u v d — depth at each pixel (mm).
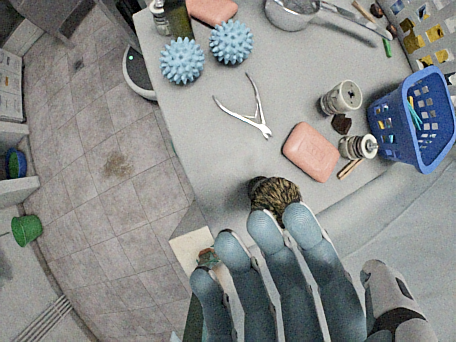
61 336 907
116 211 1217
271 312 77
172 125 284
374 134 290
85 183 1189
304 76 288
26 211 1163
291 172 298
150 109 1182
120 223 1224
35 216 1146
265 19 277
